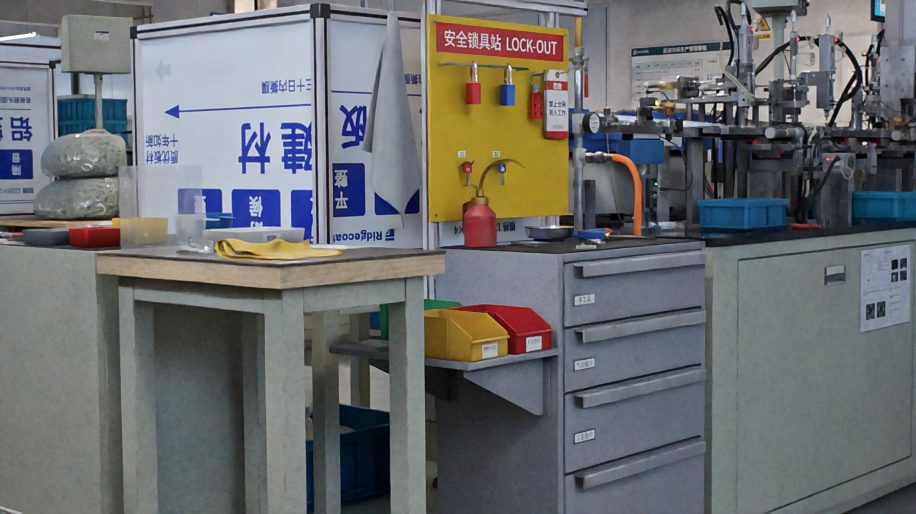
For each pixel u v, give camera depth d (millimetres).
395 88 2565
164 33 3018
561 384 2557
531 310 2557
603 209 3643
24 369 2589
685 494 2891
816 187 3414
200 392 2591
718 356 3015
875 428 3632
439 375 2707
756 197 3467
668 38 13675
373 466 3160
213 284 2207
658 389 2750
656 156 3255
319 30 2675
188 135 2998
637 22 13915
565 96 3017
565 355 2558
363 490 3138
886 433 3685
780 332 3222
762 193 3454
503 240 3139
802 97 3769
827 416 3421
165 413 2533
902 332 3736
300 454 2131
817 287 3352
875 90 4039
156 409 2517
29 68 4933
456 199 2781
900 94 4187
